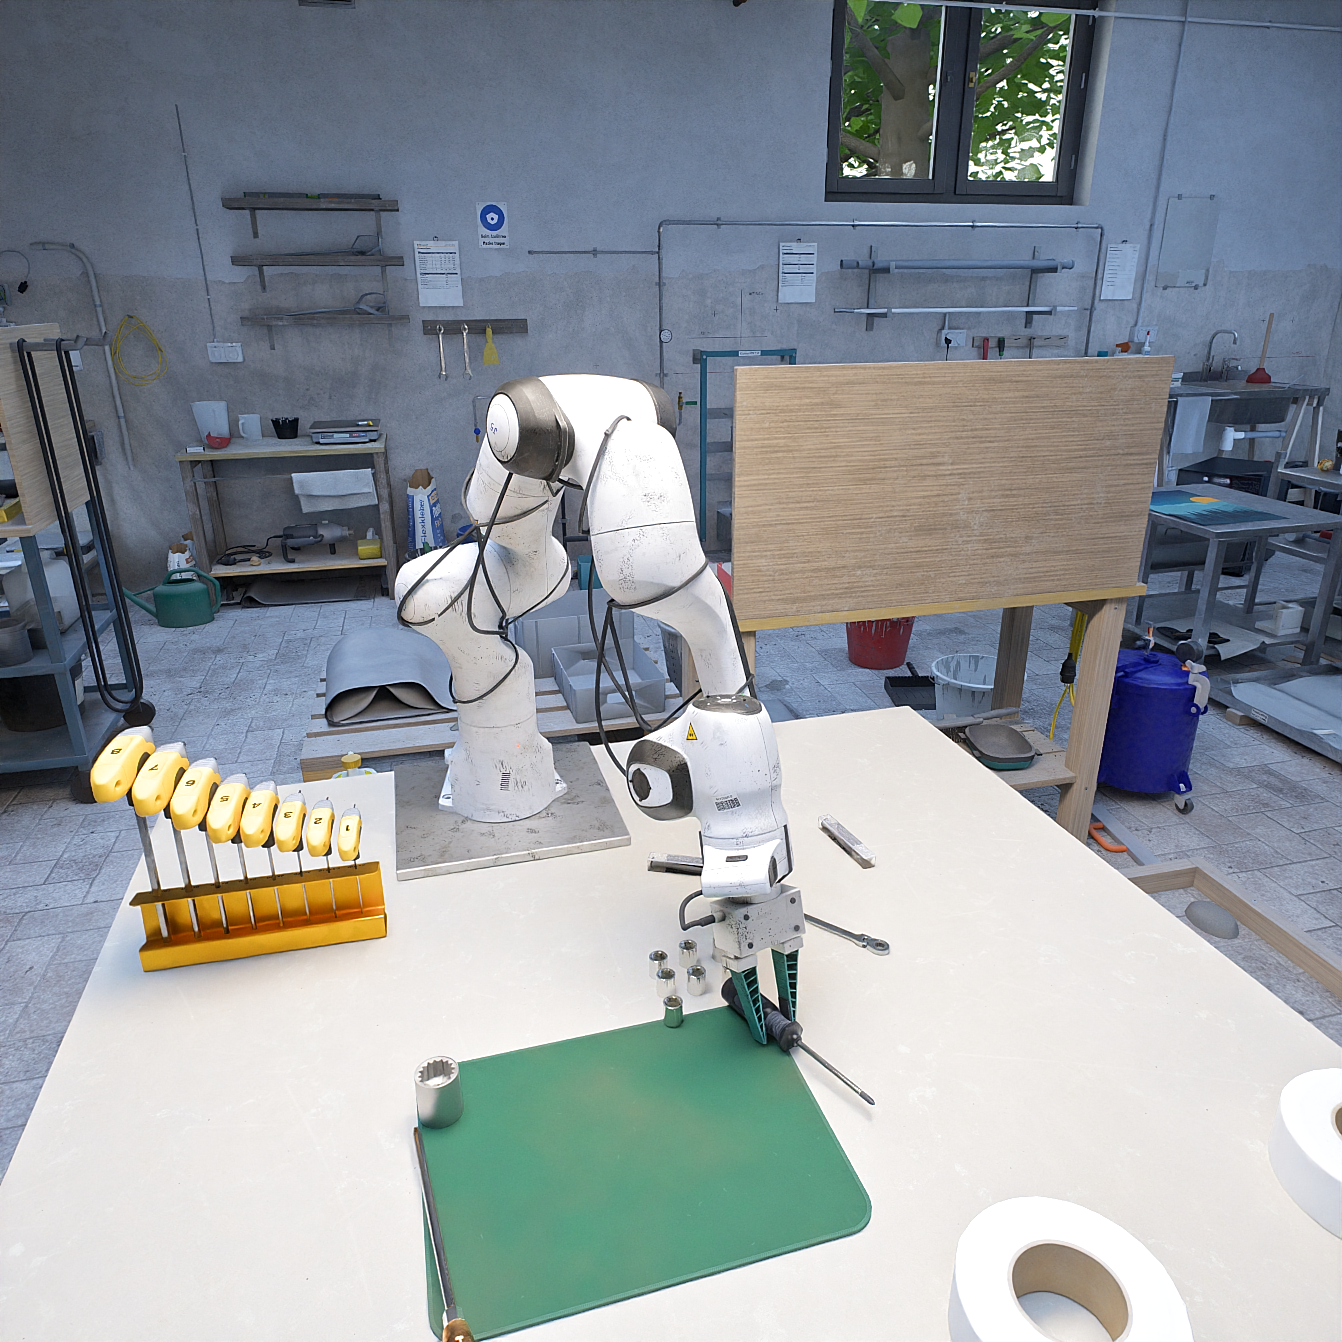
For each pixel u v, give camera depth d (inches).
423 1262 30.08
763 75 189.83
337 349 188.19
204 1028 39.72
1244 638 146.32
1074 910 46.86
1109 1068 37.37
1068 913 46.64
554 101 182.56
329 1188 32.59
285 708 139.37
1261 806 111.31
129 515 189.42
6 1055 76.15
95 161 168.55
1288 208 227.43
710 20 184.23
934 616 176.54
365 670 124.09
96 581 192.12
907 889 48.59
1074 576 88.11
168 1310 28.72
